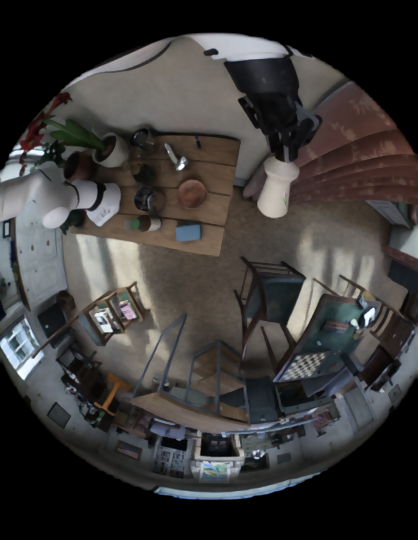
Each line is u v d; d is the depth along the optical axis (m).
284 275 0.974
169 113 0.328
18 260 0.683
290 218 1.260
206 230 0.580
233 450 2.559
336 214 1.196
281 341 1.694
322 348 0.829
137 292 1.577
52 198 0.211
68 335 1.785
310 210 1.218
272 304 1.022
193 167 0.507
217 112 0.318
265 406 1.406
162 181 0.527
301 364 0.866
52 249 1.286
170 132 0.467
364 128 0.071
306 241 1.312
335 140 0.154
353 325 0.723
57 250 1.380
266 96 0.088
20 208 0.125
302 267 1.392
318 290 1.459
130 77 0.112
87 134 0.236
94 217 0.506
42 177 0.171
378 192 0.220
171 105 0.282
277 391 1.659
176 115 0.342
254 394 1.609
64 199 0.252
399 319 0.603
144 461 1.529
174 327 1.690
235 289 1.498
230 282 1.478
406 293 1.390
